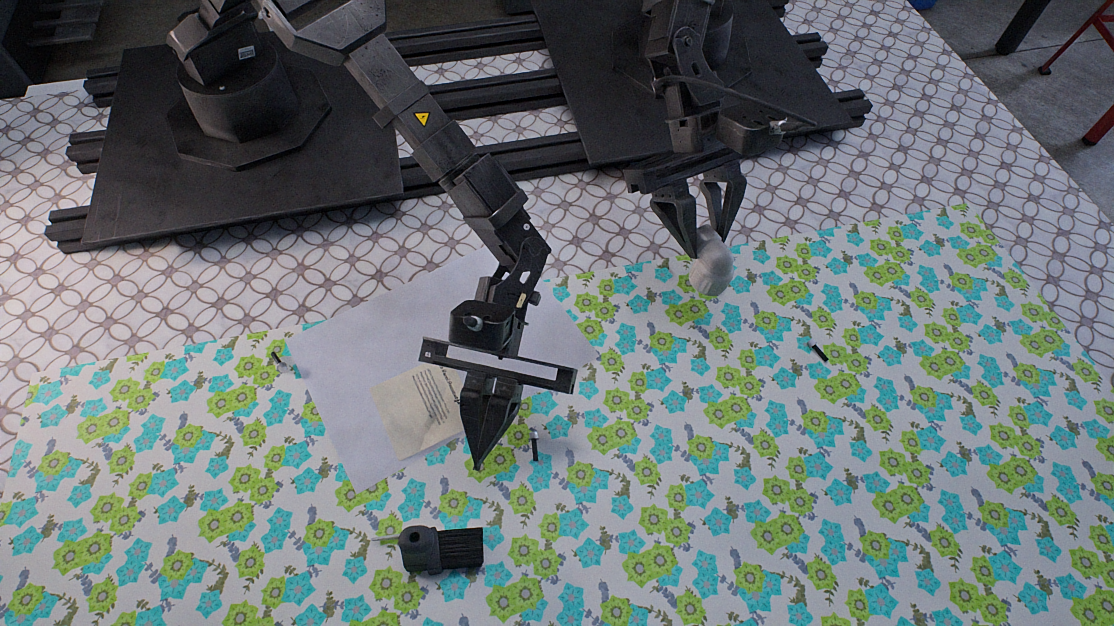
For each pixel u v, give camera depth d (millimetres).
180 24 713
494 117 950
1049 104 2057
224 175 815
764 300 773
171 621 574
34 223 827
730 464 660
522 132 933
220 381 705
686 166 663
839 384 712
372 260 801
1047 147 1947
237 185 806
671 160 618
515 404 629
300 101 881
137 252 804
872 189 879
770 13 1025
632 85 922
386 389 701
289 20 548
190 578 594
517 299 598
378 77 564
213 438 669
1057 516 635
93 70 935
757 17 1018
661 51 604
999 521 632
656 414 690
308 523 623
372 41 564
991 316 765
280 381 706
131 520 622
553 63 951
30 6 2013
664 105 899
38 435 668
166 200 791
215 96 778
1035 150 925
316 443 667
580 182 879
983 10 2341
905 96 988
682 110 624
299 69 919
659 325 752
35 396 692
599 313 760
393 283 782
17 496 633
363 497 637
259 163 824
